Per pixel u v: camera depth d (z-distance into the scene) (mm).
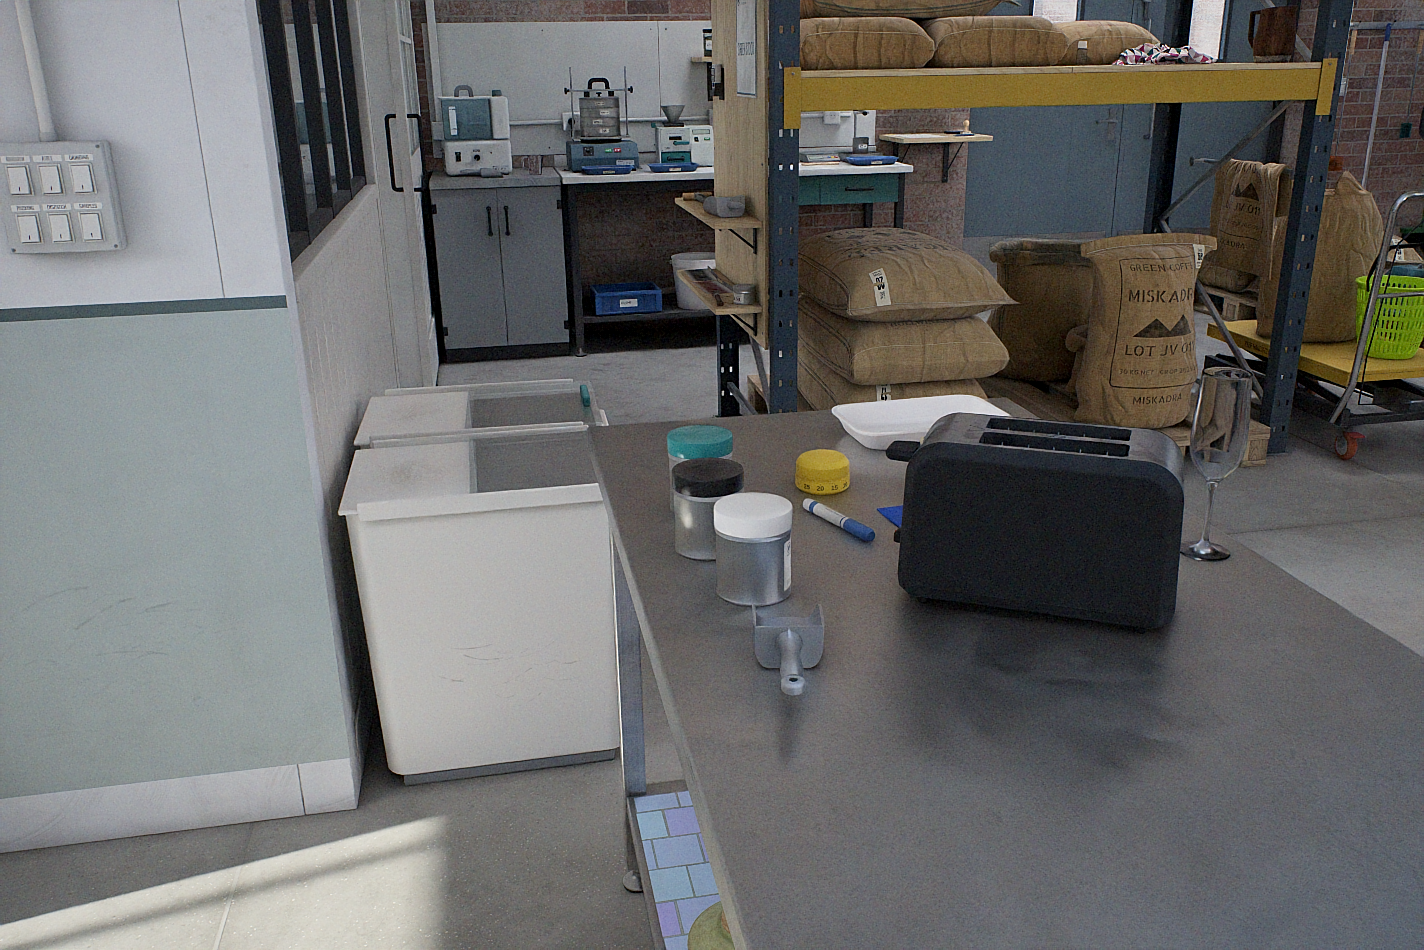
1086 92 3768
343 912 2066
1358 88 6969
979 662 1123
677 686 1088
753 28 3698
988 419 1258
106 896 2115
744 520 1212
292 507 2130
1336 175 7125
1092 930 776
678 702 1061
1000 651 1143
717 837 875
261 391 2053
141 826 2274
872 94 3637
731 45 4050
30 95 1838
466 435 2571
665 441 1795
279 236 1992
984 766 957
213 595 2154
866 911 796
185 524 2102
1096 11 6716
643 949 1968
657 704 2721
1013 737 998
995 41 3907
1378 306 4254
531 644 2361
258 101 1905
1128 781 935
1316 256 4456
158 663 2175
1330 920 781
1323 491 3980
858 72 3607
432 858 2203
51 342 1960
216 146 1914
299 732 2275
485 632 2330
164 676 2185
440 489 2281
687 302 6071
